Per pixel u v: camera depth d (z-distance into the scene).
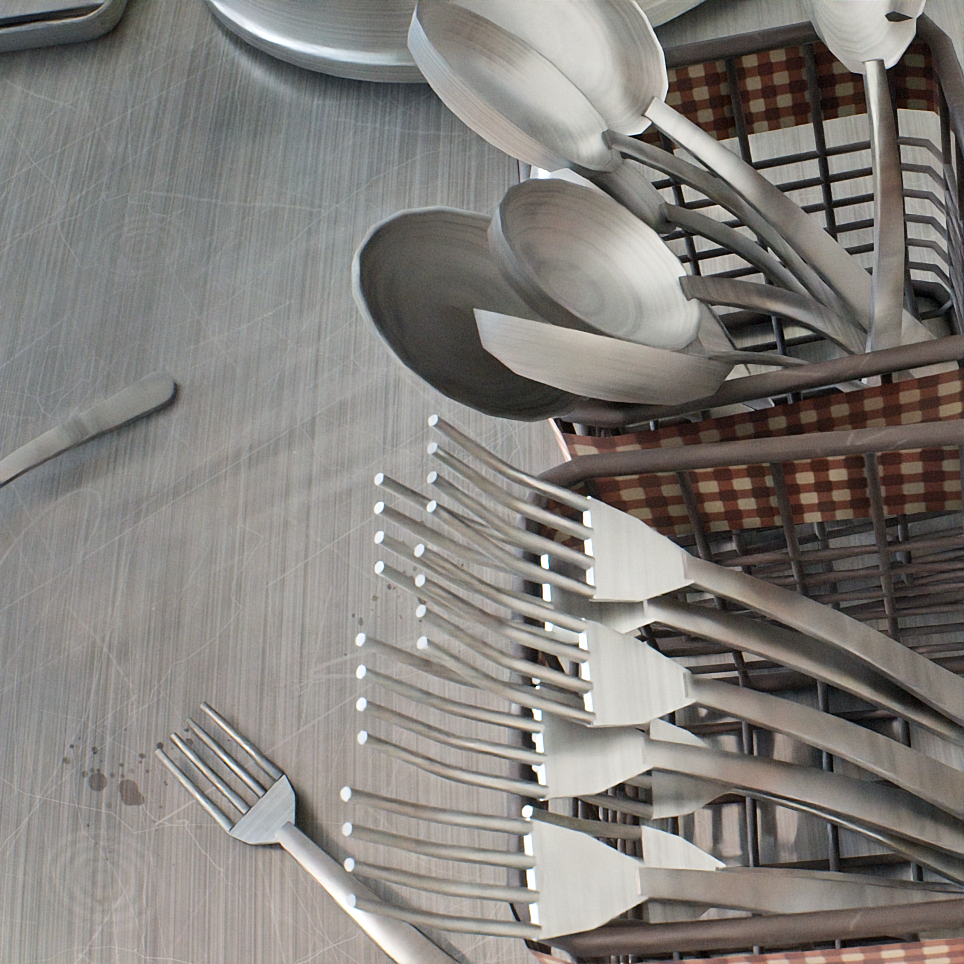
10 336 0.552
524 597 0.347
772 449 0.378
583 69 0.438
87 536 0.507
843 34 0.443
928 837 0.407
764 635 0.386
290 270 0.563
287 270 0.563
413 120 0.598
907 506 0.411
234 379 0.538
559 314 0.352
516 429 0.524
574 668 0.402
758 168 0.487
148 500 0.514
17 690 0.477
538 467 0.516
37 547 0.505
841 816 0.383
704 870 0.343
